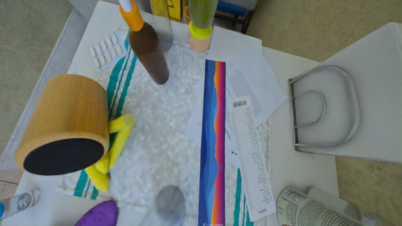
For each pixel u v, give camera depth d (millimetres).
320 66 189
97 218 152
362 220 135
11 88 673
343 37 250
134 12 105
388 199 166
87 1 786
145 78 215
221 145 201
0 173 770
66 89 127
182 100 213
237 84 228
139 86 211
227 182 191
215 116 210
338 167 226
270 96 230
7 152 692
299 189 203
